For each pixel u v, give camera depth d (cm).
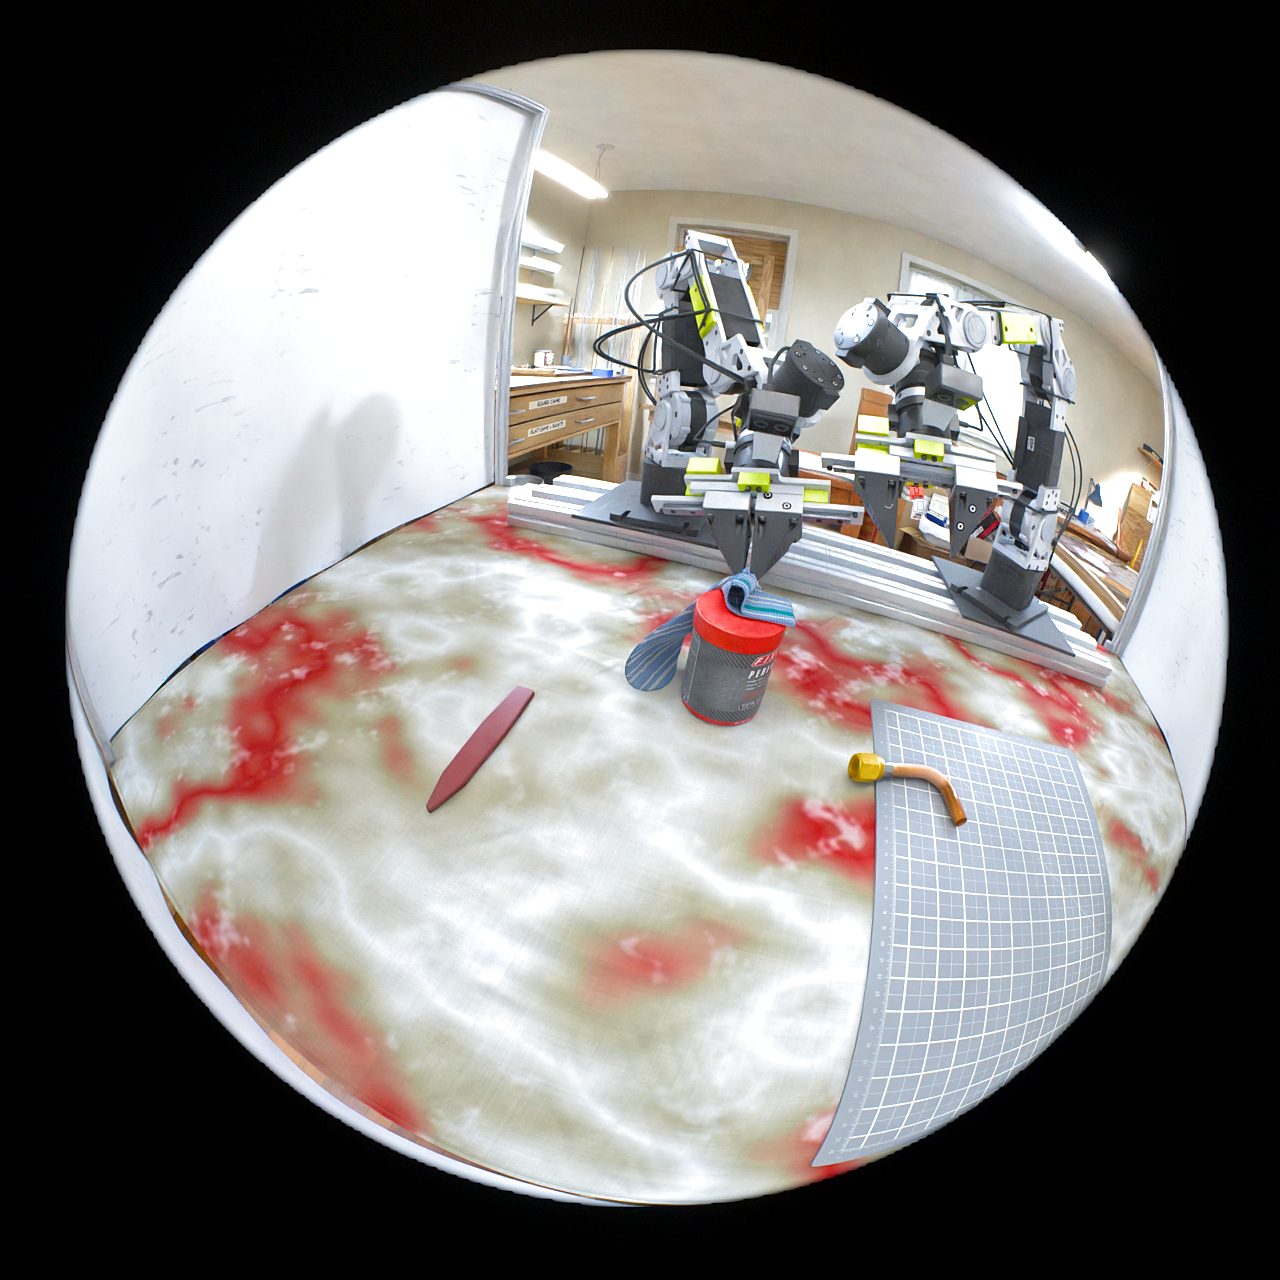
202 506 34.0
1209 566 27.4
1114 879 22.4
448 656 44.3
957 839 30.1
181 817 21.3
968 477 34.4
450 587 55.4
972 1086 10.6
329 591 51.8
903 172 116.7
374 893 23.2
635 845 29.7
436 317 59.5
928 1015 17.9
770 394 35.9
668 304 57.5
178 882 16.4
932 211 151.1
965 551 216.8
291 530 49.2
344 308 42.9
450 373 68.6
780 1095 14.9
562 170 139.3
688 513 45.7
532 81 68.5
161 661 31.7
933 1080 13.0
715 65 53.7
